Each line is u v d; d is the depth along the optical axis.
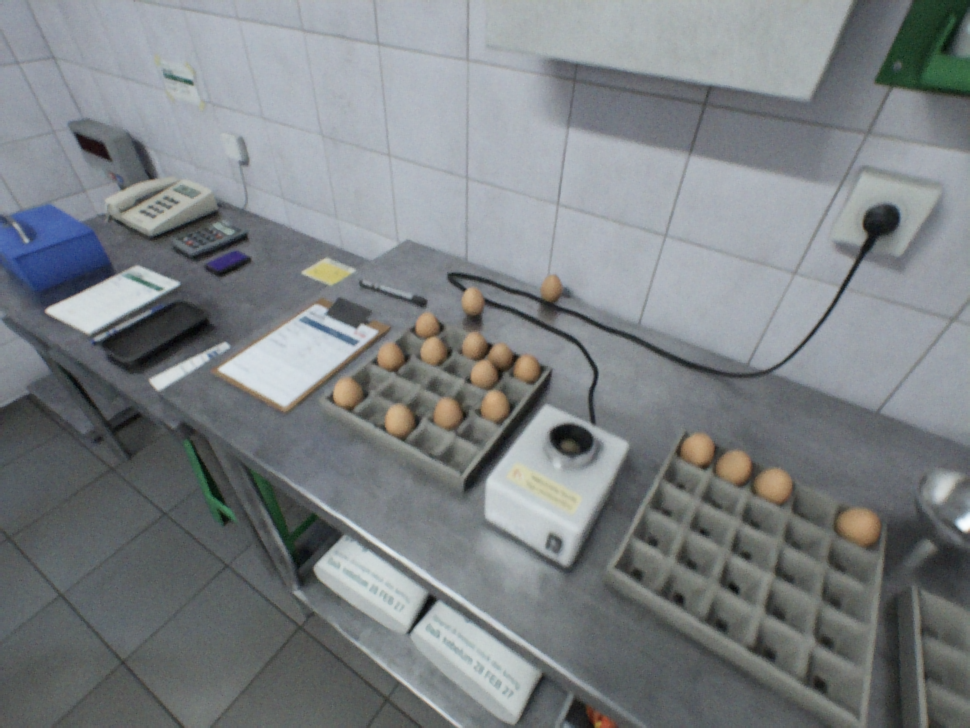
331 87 1.040
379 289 0.978
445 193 1.032
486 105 0.873
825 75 0.576
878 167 0.629
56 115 1.653
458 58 0.854
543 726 1.031
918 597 0.535
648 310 0.925
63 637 1.281
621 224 0.860
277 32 1.037
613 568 0.548
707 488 0.641
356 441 0.703
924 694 0.467
